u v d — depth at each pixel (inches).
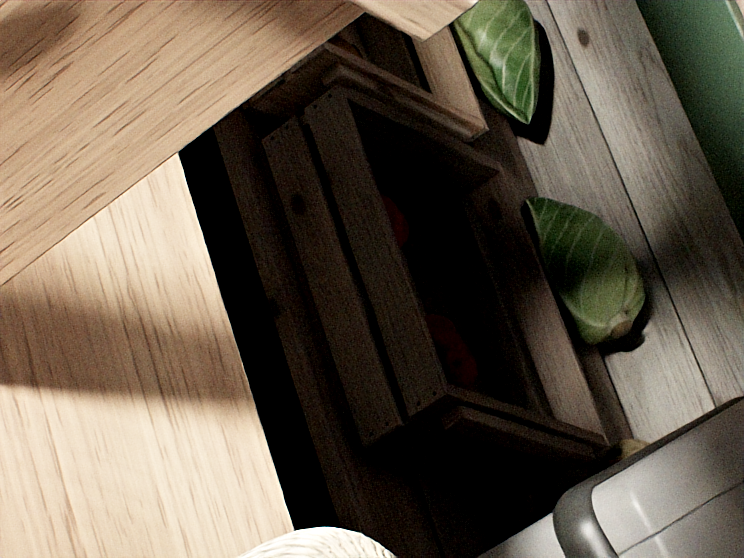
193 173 96.71
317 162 90.17
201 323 27.57
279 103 91.54
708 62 76.35
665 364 108.35
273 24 19.24
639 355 109.28
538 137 115.46
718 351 106.86
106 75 19.06
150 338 26.45
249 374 91.87
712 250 108.23
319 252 87.04
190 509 25.28
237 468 26.53
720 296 107.44
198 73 19.49
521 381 94.61
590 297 102.72
